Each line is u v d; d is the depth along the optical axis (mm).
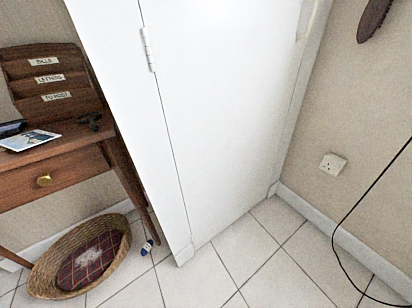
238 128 620
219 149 613
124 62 318
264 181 1016
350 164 724
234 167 735
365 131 638
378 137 611
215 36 399
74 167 495
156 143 444
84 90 584
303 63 664
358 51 578
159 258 906
